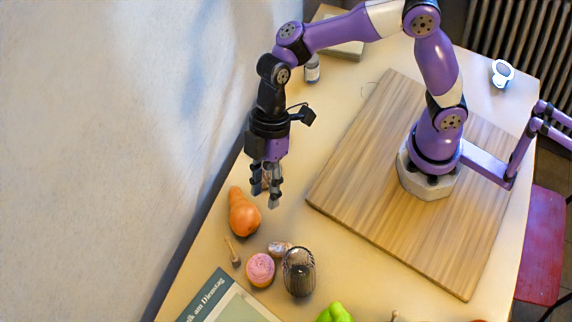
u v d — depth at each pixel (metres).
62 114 0.546
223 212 0.990
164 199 0.874
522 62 1.589
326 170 1.008
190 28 0.788
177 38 0.759
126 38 0.630
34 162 0.515
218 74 0.941
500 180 0.866
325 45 0.672
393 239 0.913
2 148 0.450
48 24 0.472
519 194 0.951
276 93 0.682
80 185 0.621
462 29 1.749
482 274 0.868
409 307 0.851
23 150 0.489
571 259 1.581
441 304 0.847
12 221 0.492
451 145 0.838
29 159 0.504
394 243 0.908
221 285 0.901
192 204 0.998
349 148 1.032
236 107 1.074
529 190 0.953
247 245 0.947
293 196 0.998
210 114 0.960
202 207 1.051
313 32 0.663
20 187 0.498
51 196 0.563
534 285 1.121
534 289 1.115
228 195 0.985
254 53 1.080
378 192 0.970
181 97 0.830
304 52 0.680
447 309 0.840
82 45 0.546
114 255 0.753
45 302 0.588
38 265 0.560
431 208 0.940
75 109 0.569
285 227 0.962
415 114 1.067
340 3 1.665
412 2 0.610
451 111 0.775
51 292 0.600
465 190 0.954
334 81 1.156
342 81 1.154
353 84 1.147
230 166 1.140
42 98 0.501
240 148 1.169
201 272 0.922
